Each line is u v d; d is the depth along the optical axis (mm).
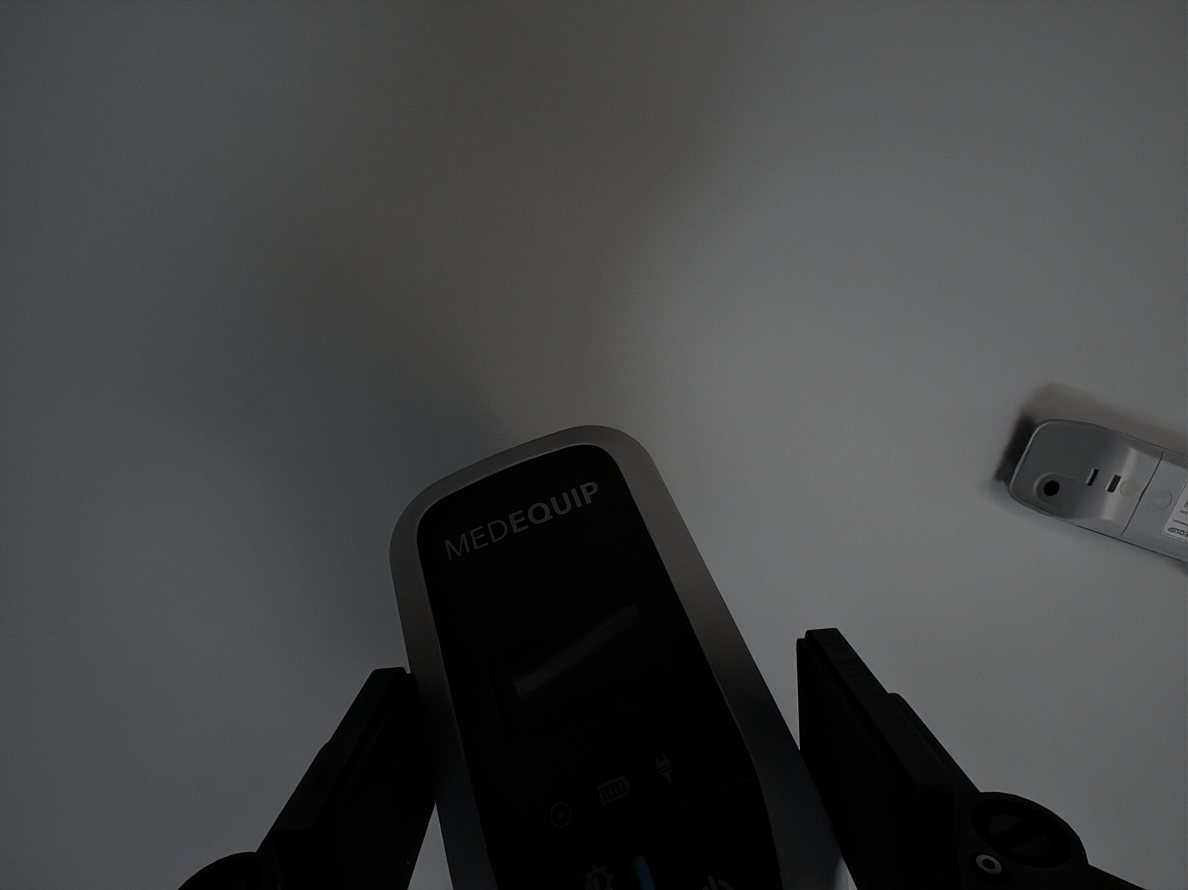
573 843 98
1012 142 292
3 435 326
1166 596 313
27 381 323
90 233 313
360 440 320
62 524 331
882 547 316
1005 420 307
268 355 317
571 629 118
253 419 321
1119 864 330
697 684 107
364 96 301
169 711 340
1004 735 325
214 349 317
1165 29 285
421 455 319
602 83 296
